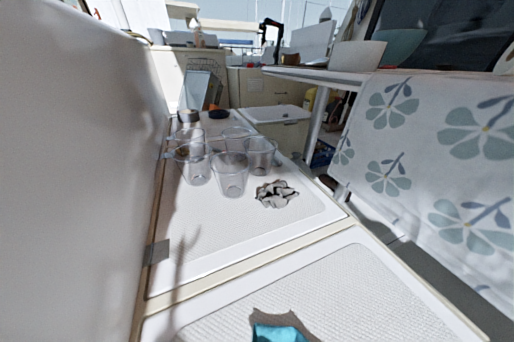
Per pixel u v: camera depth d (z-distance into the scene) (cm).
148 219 31.5
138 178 31.1
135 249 24.3
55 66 16.9
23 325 9.9
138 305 21.3
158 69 192.7
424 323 20.4
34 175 12.4
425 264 68.6
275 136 93.4
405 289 23.5
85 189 17.2
